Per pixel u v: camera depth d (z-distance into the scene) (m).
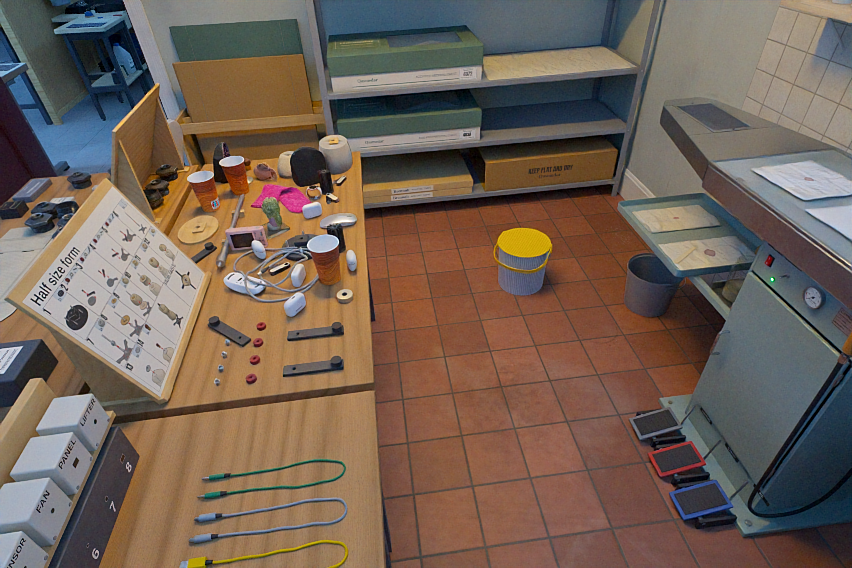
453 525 1.671
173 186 1.806
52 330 0.885
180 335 1.166
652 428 1.870
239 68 2.919
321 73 2.620
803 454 1.447
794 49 1.905
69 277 0.957
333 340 1.162
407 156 3.445
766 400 1.496
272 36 2.955
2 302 1.318
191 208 1.676
